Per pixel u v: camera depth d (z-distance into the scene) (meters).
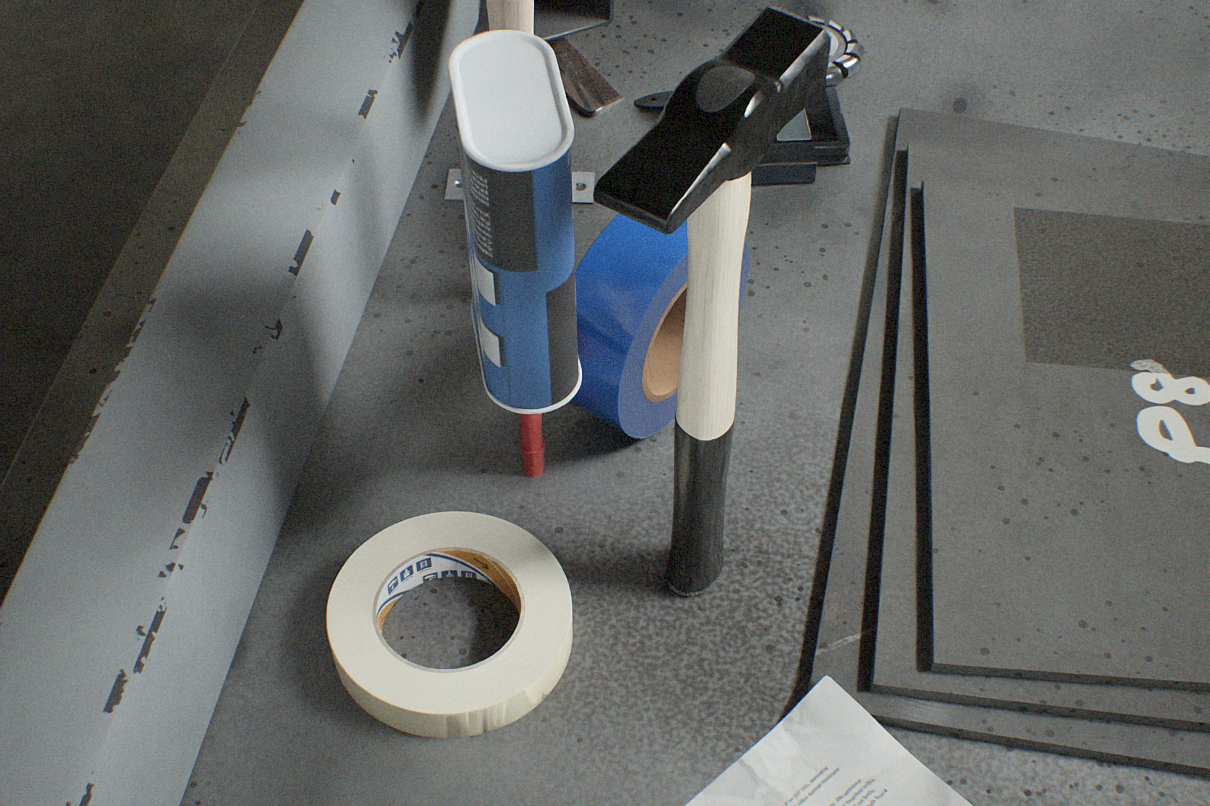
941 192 1.109
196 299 0.908
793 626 0.913
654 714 0.877
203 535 0.822
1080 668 0.865
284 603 0.923
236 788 0.847
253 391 0.871
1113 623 0.884
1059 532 0.924
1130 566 0.908
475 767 0.856
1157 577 0.903
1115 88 1.225
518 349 0.837
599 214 1.130
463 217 1.128
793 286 1.085
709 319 0.769
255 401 0.875
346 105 1.017
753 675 0.893
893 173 1.146
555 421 1.010
